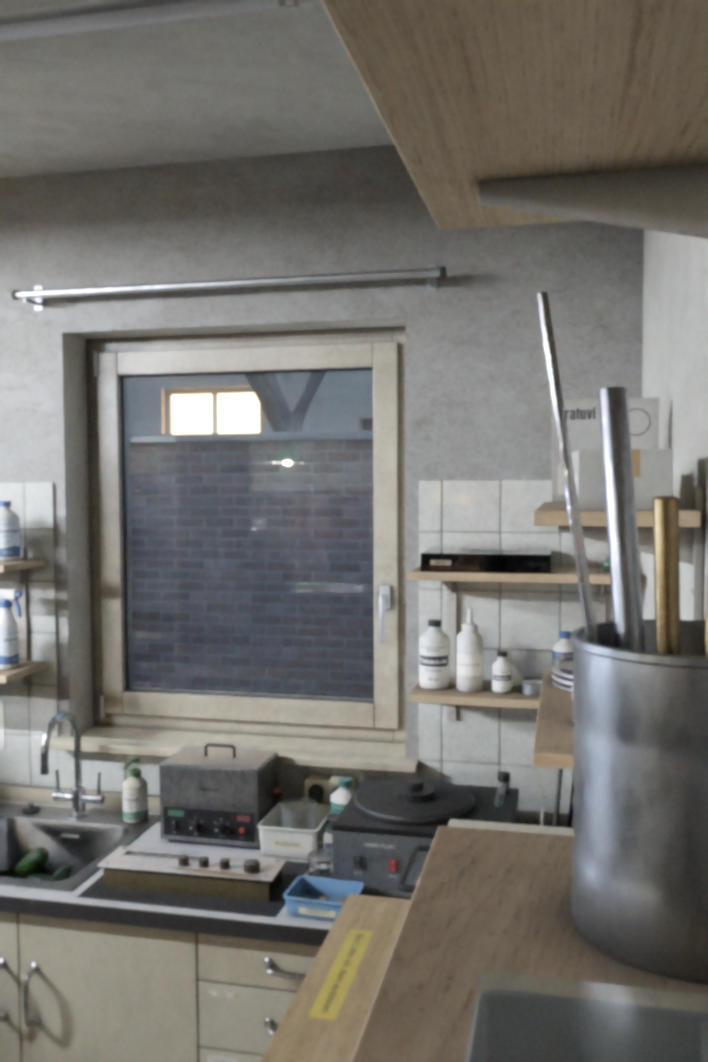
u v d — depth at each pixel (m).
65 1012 2.136
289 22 1.791
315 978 1.070
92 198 2.636
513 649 2.433
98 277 2.644
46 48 1.894
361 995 1.035
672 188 0.420
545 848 0.506
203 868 2.133
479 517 2.434
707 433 1.228
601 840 0.393
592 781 0.397
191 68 1.988
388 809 2.150
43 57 1.934
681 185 0.419
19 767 2.770
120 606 2.805
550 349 0.405
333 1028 0.972
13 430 2.727
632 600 0.438
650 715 0.372
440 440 2.454
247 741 2.679
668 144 0.392
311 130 2.342
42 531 2.714
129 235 2.617
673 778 0.369
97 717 2.864
